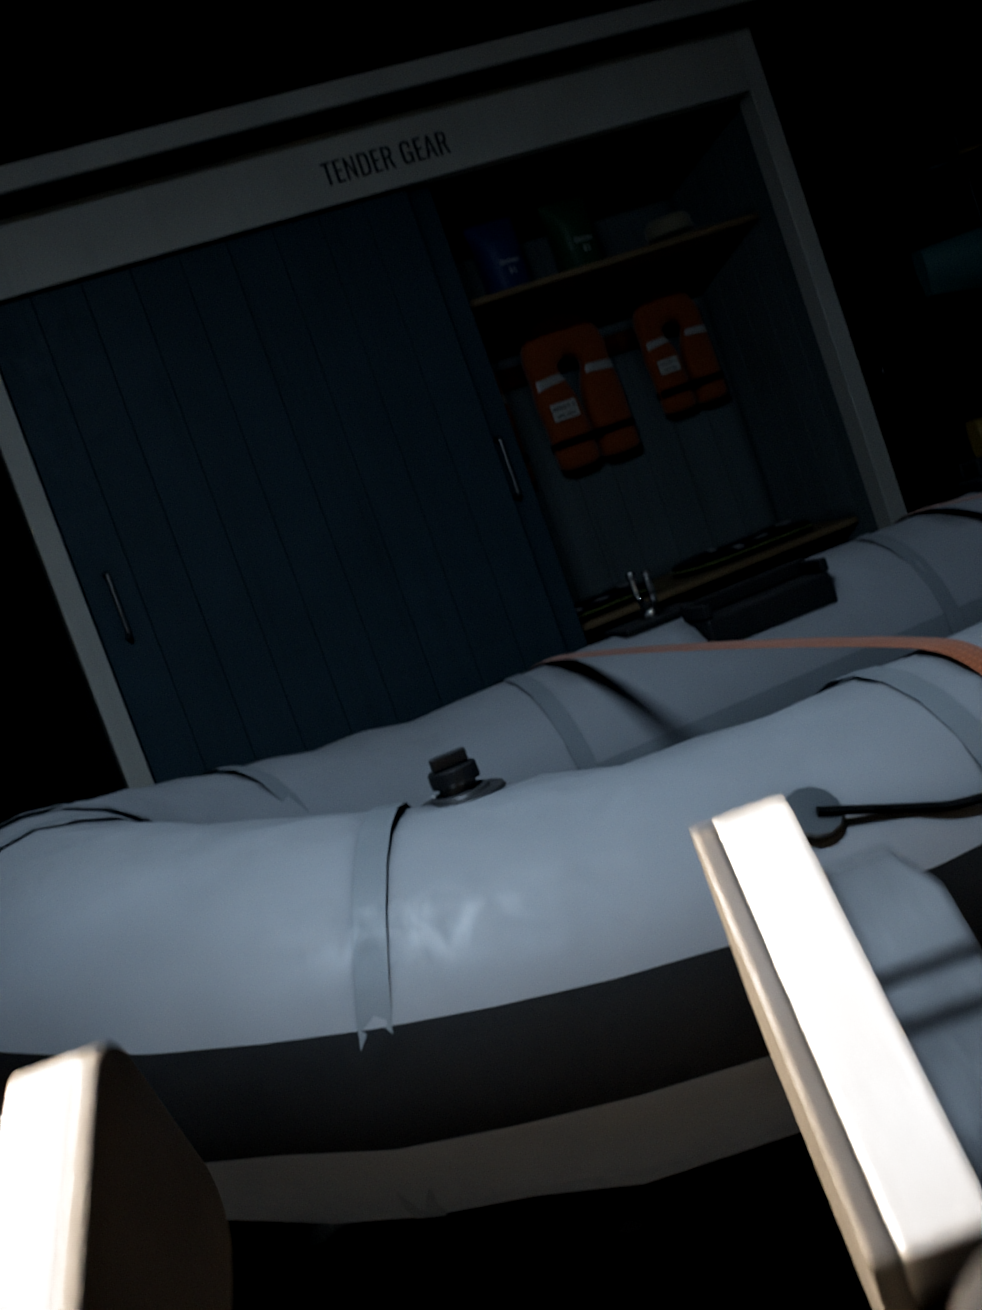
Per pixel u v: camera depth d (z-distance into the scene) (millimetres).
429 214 4753
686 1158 1542
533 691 2647
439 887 1498
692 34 5045
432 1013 1438
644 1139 1484
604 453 5579
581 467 5560
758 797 1542
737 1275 2006
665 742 2606
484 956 1457
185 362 4457
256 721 4507
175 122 4250
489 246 5207
